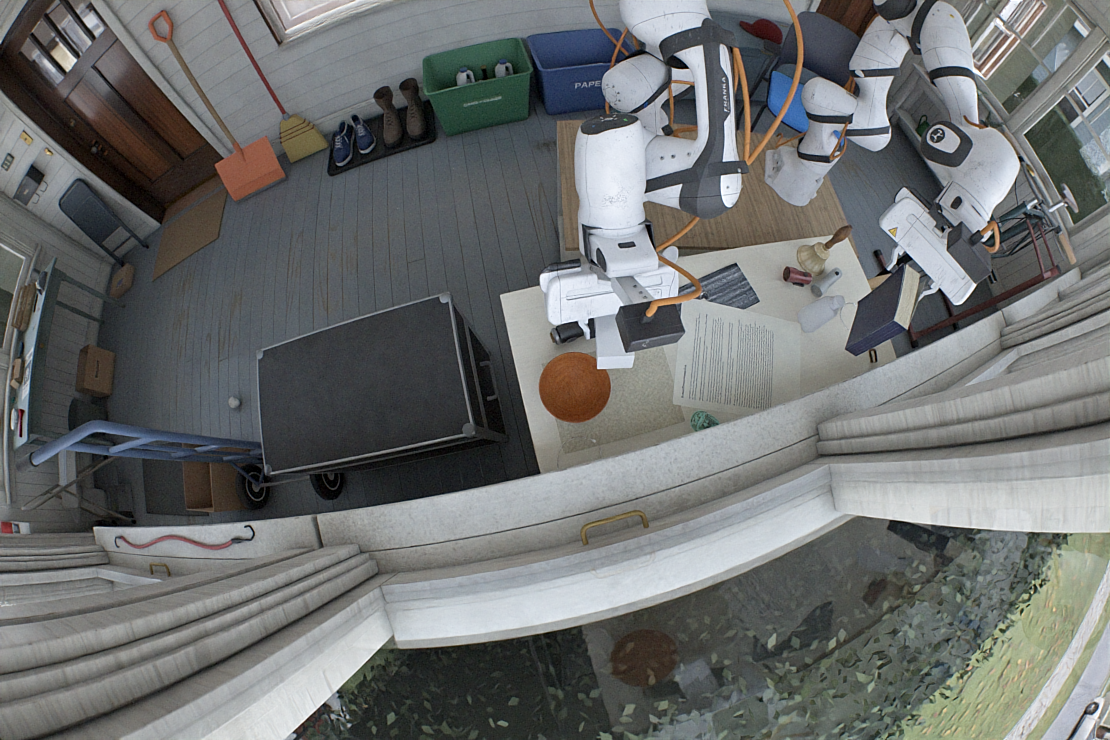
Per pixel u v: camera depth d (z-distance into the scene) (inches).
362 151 65.75
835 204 37.89
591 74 59.85
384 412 32.67
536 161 66.39
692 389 27.07
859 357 27.89
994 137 9.61
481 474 53.13
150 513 47.35
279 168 63.62
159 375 55.29
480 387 41.57
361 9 44.72
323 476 46.58
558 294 20.19
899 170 71.46
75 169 30.14
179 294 60.00
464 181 65.18
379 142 68.08
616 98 23.94
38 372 27.57
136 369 55.41
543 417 26.51
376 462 41.45
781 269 29.67
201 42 32.07
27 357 25.30
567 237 35.54
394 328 34.58
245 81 46.41
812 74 61.45
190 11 24.57
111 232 51.31
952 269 15.13
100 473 48.15
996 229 9.51
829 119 25.62
